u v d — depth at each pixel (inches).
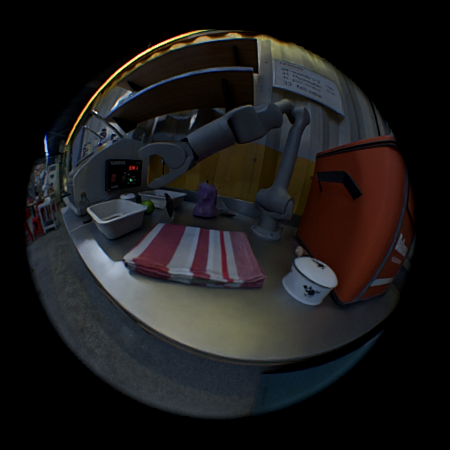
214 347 2.95
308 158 14.72
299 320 4.00
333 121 9.93
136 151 15.34
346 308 3.63
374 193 2.68
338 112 7.17
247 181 19.25
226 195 22.38
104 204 9.82
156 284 5.36
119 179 13.40
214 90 9.40
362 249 3.56
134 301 3.95
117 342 12.27
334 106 6.89
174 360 14.72
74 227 6.56
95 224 8.04
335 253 6.28
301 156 15.43
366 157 2.73
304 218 12.99
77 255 30.25
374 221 2.78
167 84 7.00
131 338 15.94
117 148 11.32
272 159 17.48
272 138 15.72
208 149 7.50
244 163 18.33
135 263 5.32
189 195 21.85
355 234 4.47
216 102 12.78
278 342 3.05
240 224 15.74
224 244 9.83
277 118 6.18
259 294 5.89
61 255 22.10
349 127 7.93
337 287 4.82
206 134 6.63
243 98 10.65
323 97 6.95
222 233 11.17
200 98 11.64
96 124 20.41
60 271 15.80
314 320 3.75
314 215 10.69
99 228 7.33
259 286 6.33
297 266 5.80
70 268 21.75
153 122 19.35
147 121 19.35
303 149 14.72
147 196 15.68
